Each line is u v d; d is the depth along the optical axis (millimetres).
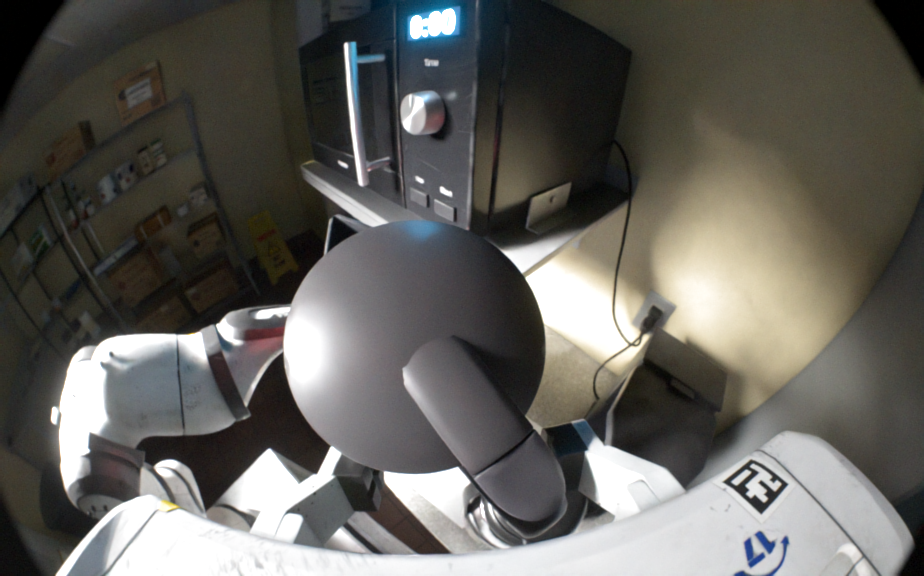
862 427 100
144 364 150
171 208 1434
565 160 341
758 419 397
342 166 428
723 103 268
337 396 70
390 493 1241
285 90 1510
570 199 438
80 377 107
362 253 86
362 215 411
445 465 71
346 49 196
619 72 307
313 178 514
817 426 201
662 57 295
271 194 2115
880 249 120
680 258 476
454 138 232
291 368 74
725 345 465
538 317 90
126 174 824
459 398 68
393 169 325
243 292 1978
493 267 90
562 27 192
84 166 585
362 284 79
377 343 72
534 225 363
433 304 78
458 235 95
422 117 214
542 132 274
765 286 352
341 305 77
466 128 217
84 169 596
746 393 451
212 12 737
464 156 236
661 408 345
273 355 268
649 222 493
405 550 948
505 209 309
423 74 211
